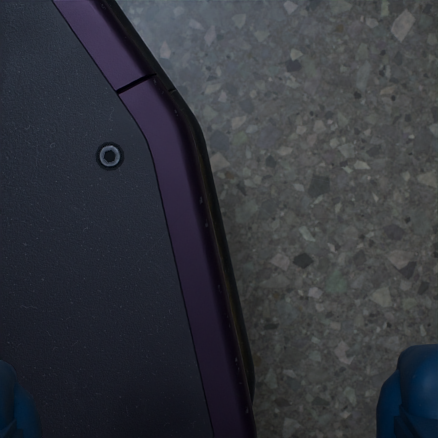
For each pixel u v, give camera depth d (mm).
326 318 561
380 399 144
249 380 393
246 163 554
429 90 552
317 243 557
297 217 556
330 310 560
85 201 295
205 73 550
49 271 296
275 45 549
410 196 556
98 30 292
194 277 298
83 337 298
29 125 293
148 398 300
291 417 565
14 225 295
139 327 298
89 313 297
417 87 552
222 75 550
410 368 137
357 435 566
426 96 552
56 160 294
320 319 561
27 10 291
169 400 300
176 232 297
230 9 547
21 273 296
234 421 301
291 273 558
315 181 555
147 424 300
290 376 563
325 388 564
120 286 297
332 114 552
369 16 549
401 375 140
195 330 299
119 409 300
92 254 296
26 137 293
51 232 296
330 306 560
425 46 550
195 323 299
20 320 297
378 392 564
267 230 557
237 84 550
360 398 564
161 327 298
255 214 556
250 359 395
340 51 550
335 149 554
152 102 294
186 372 299
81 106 293
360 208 556
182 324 298
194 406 300
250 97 551
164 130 295
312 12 548
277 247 557
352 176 555
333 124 553
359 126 553
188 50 549
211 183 389
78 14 292
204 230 298
